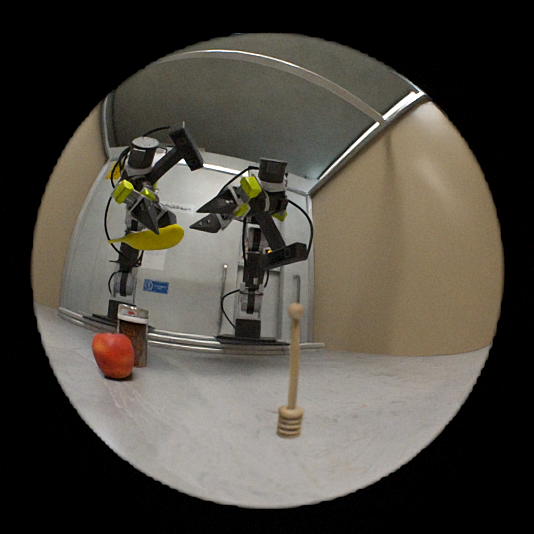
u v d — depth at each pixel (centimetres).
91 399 7.5
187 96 120.7
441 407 7.7
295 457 7.9
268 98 133.1
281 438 10.7
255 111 150.0
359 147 60.4
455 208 26.8
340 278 68.4
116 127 127.2
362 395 18.4
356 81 92.7
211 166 79.2
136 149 22.0
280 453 8.5
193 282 109.3
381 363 34.4
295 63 87.2
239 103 139.1
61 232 38.2
